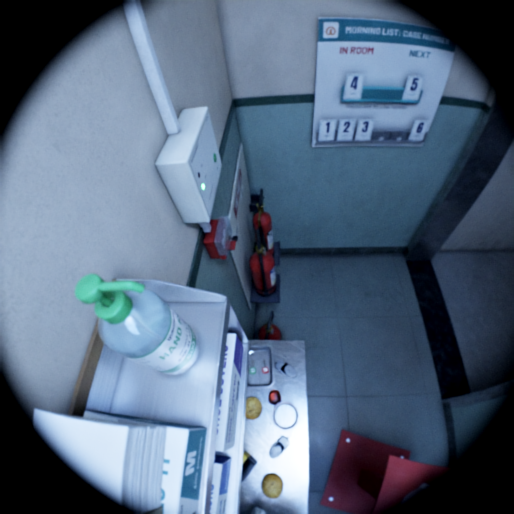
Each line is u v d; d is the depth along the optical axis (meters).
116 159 0.345
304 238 2.037
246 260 1.425
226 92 1.037
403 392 1.540
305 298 1.987
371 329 1.802
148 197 0.437
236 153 1.229
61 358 0.243
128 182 0.377
